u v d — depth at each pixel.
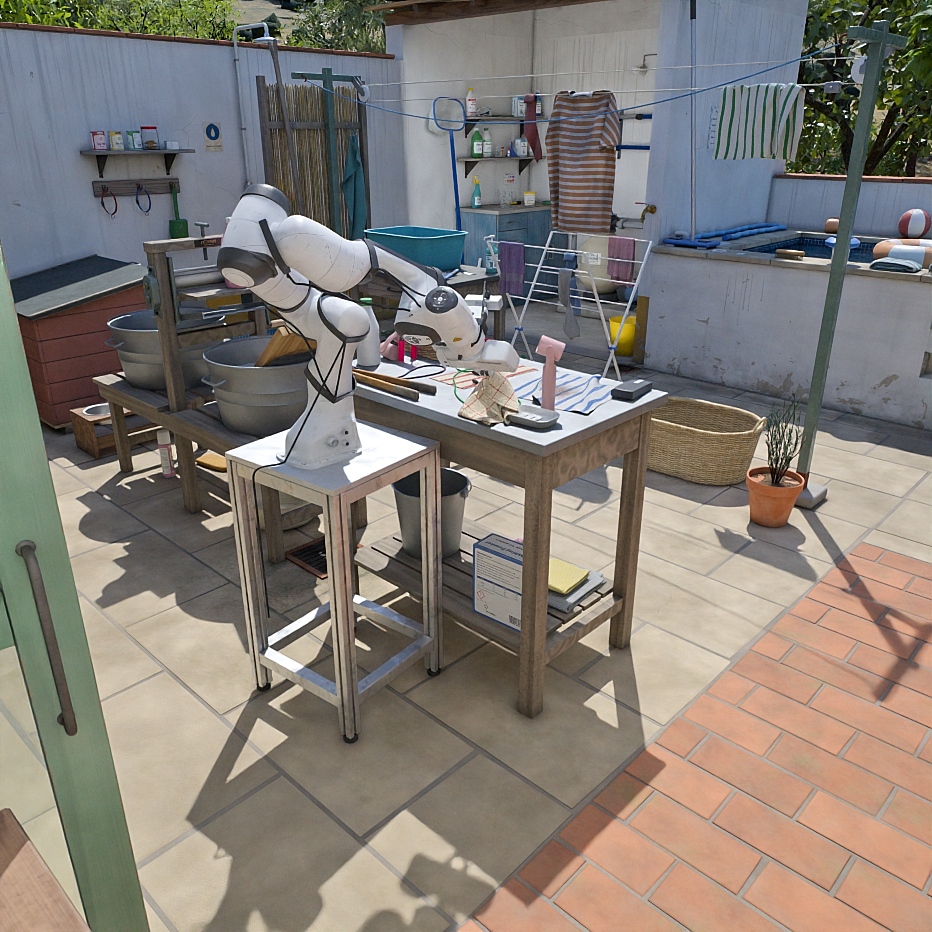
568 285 3.754
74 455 3.960
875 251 5.037
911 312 4.194
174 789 1.951
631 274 4.081
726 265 4.821
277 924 1.619
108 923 0.943
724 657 2.442
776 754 2.059
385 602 2.723
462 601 2.360
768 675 2.357
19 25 4.345
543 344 1.954
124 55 4.786
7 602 0.761
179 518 3.316
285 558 3.004
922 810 1.889
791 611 2.671
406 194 6.638
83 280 4.436
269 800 1.920
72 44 4.571
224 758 2.047
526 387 2.235
